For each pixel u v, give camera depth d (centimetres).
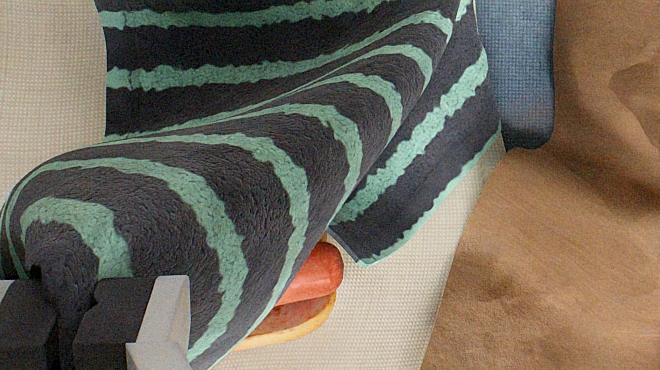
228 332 21.3
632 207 30.4
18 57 30.9
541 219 31.0
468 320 32.2
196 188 18.0
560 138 34.7
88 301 14.3
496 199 32.2
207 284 17.9
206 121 30.0
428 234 33.5
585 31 33.3
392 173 33.2
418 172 33.5
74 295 14.2
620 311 33.0
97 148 20.8
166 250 16.5
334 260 29.0
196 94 31.6
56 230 15.2
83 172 17.9
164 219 16.7
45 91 31.0
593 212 30.2
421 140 33.6
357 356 32.4
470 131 33.9
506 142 34.8
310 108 23.0
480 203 33.1
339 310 32.4
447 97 33.8
